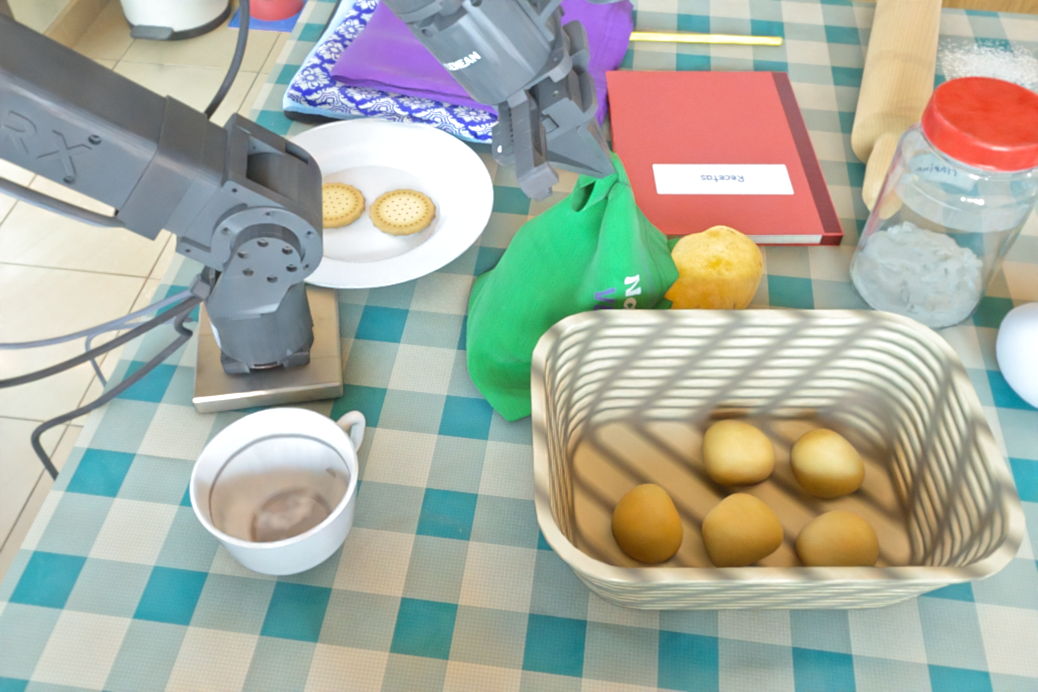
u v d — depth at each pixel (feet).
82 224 5.924
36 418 4.941
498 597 1.679
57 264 5.689
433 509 1.795
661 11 2.990
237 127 1.678
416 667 1.594
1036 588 1.704
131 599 1.668
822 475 1.750
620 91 2.633
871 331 1.793
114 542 1.741
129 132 1.502
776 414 1.915
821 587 1.499
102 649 1.608
